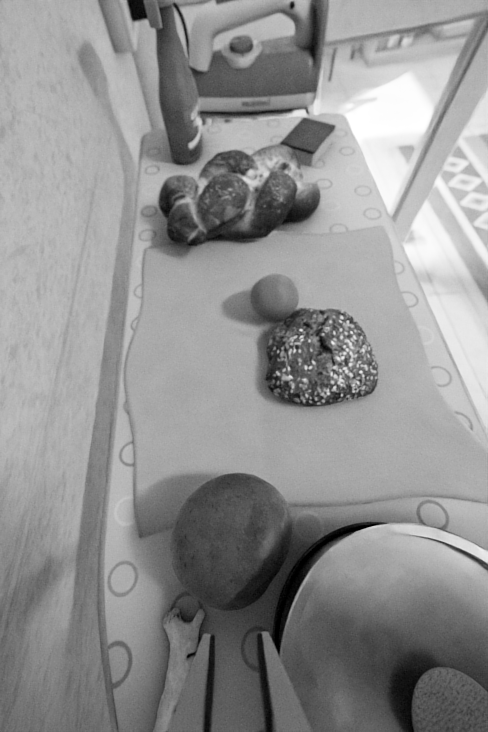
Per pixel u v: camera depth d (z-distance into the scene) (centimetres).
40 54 34.2
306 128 51.1
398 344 35.0
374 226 43.6
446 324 135.2
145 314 38.5
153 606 25.5
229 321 37.5
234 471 29.8
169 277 41.1
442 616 17.6
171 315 38.3
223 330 37.0
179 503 28.7
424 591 18.1
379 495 28.2
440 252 153.6
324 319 32.3
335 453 30.1
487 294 140.7
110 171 50.7
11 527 23.3
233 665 23.7
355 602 18.0
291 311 34.3
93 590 33.9
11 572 23.1
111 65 57.2
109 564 26.9
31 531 25.3
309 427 31.3
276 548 21.3
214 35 52.6
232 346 36.0
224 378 34.2
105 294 44.1
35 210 29.7
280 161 43.7
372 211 45.0
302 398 30.5
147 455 30.8
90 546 33.9
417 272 148.8
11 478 23.7
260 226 40.1
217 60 55.0
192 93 45.7
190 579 21.0
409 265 40.3
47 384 29.0
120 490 29.6
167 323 37.8
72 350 33.9
